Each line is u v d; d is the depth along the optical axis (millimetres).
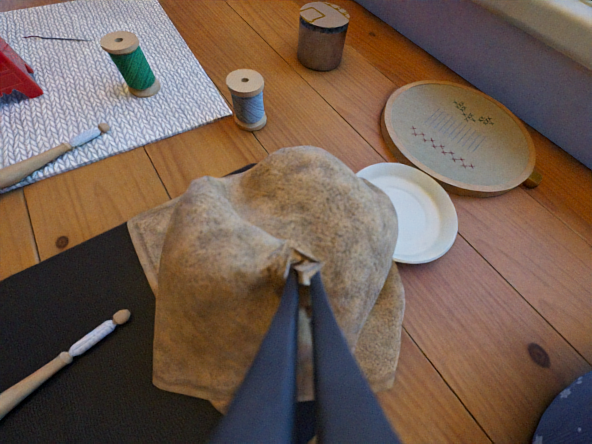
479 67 303
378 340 156
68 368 147
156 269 174
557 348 176
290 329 61
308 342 103
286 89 283
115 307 164
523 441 149
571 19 205
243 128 246
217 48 309
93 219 193
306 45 282
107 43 214
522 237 216
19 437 131
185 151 231
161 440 136
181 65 283
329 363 51
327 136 254
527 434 151
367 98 287
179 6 348
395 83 306
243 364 118
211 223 99
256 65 299
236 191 134
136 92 250
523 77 274
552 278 200
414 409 153
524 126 286
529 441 150
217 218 101
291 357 54
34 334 154
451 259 201
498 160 243
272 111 264
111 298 167
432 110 270
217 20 339
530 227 222
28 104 238
